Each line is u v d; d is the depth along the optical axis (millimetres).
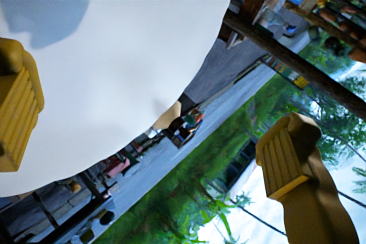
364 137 26763
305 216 72
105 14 107
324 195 74
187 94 3485
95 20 105
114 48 130
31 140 132
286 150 89
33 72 71
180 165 10110
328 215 66
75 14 95
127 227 9413
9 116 55
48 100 119
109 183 3545
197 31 195
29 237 2625
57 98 124
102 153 231
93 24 106
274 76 17548
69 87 125
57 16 90
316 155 92
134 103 203
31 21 83
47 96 117
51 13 87
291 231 75
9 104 56
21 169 145
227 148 14158
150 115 258
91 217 1643
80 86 131
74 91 130
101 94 153
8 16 76
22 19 80
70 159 187
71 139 165
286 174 83
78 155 193
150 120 271
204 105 4835
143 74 178
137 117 233
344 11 4587
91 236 1926
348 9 3441
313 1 2022
